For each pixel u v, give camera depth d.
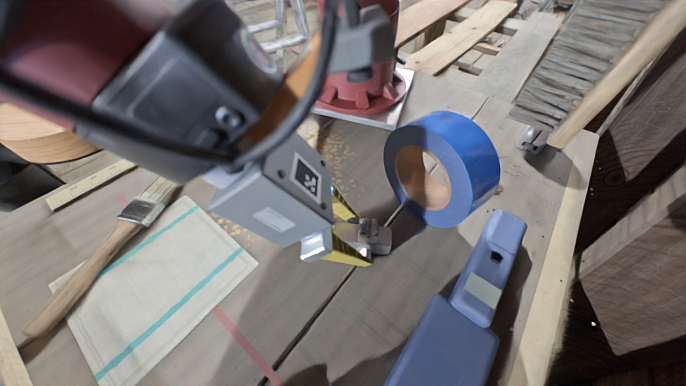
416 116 0.472
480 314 0.233
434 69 0.838
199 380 0.220
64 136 0.955
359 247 0.287
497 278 0.254
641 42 0.166
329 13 0.089
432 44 0.965
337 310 0.258
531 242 0.311
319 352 0.235
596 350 0.365
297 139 0.203
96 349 0.232
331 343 0.239
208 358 0.230
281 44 1.387
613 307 0.301
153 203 0.314
